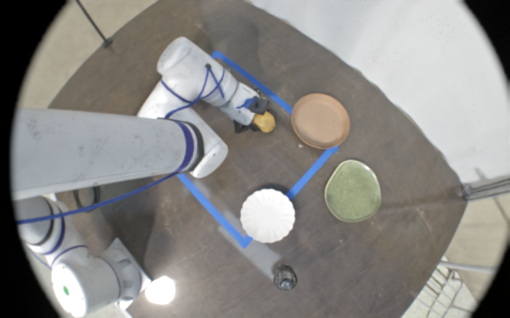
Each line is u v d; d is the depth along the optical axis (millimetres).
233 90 552
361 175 714
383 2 486
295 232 678
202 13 900
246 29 868
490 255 808
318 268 650
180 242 663
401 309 603
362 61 775
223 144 476
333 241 671
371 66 751
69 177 175
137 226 669
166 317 594
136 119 289
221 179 713
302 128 751
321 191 709
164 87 462
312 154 737
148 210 683
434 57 492
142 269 629
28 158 118
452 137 644
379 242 669
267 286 635
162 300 610
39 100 1241
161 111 466
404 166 733
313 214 692
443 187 715
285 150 739
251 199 679
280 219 674
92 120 207
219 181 712
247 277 642
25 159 114
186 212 686
